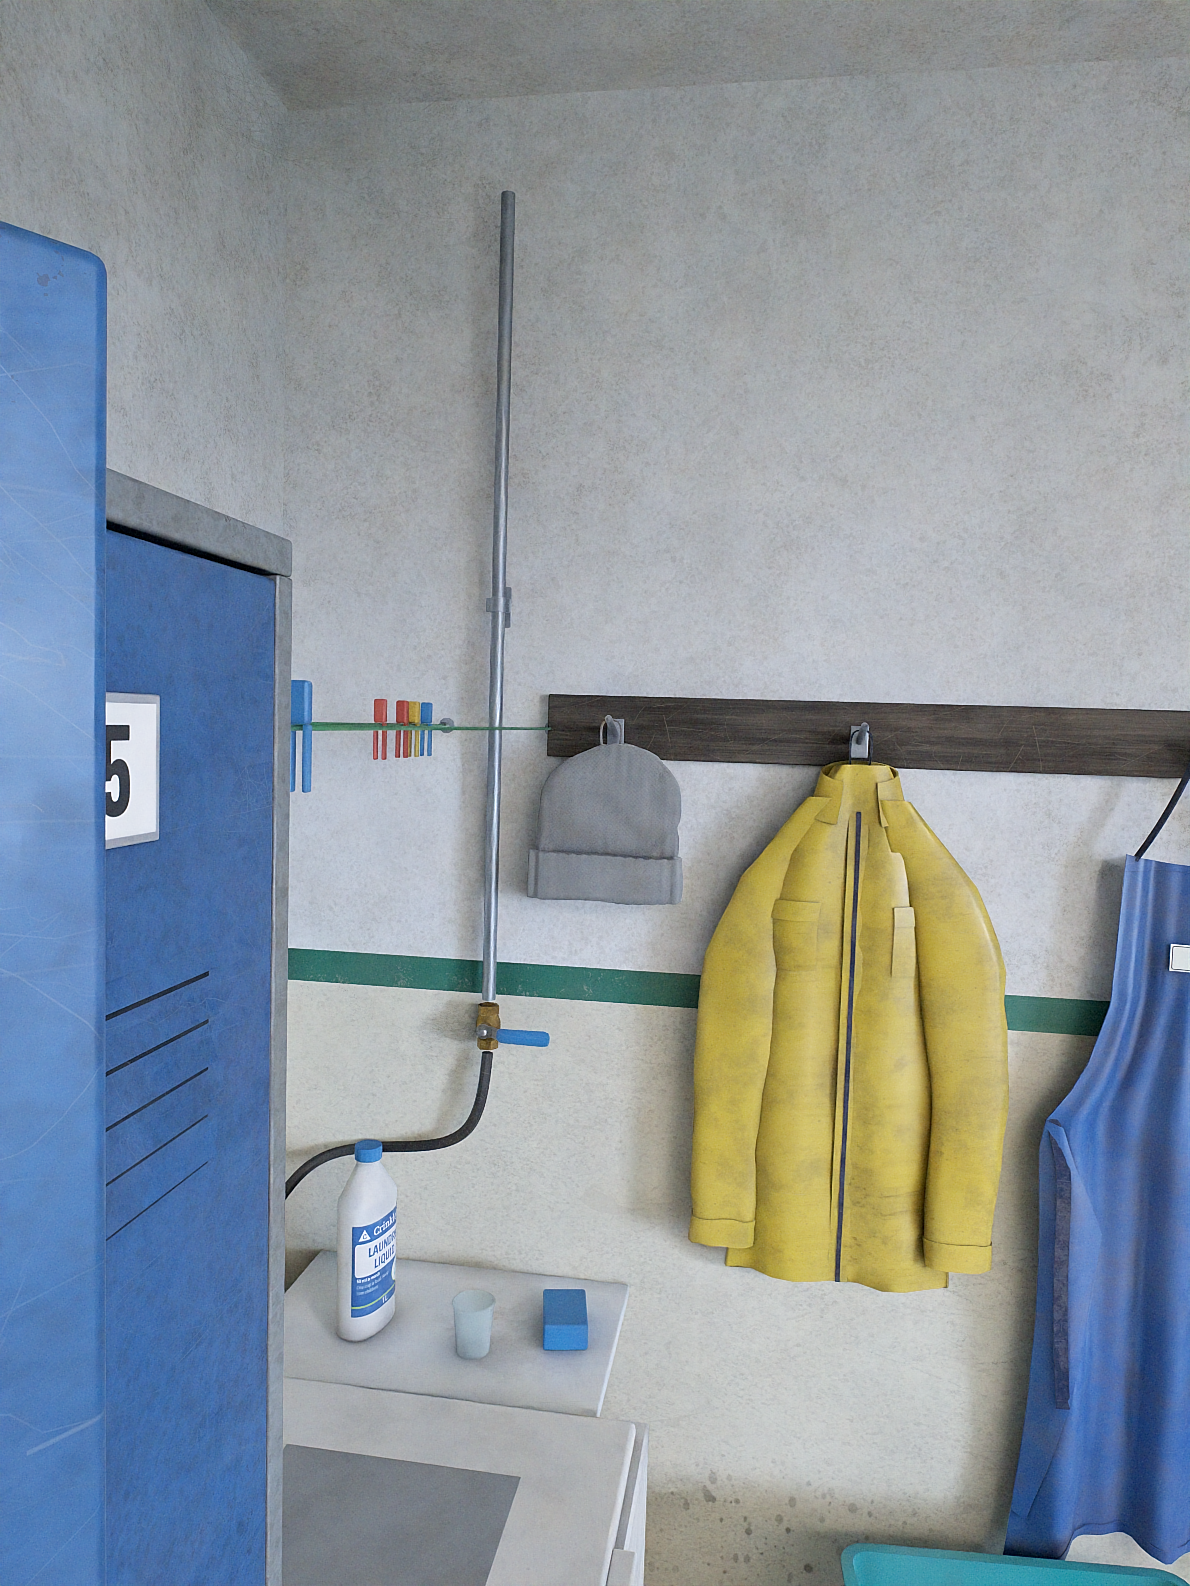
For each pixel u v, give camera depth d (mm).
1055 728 1431
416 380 1563
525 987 1589
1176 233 1394
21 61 1020
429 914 1606
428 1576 978
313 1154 1657
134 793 421
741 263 1482
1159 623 1424
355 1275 1406
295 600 1611
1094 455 1425
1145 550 1422
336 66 1459
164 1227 459
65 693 159
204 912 483
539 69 1453
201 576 469
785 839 1447
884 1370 1538
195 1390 491
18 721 154
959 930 1399
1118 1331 1446
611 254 1509
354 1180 1423
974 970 1398
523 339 1535
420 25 1367
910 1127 1439
